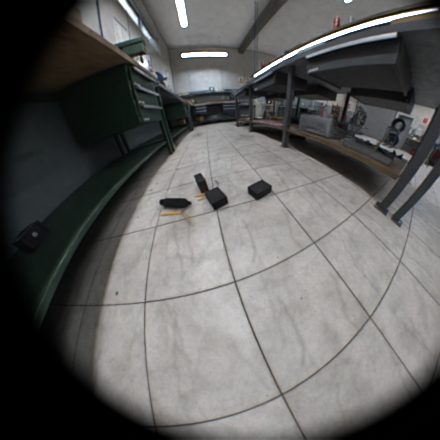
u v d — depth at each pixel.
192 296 0.217
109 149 0.665
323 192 0.576
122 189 0.595
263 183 0.560
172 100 1.543
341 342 0.116
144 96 0.516
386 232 0.339
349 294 0.204
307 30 1.572
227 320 0.182
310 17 1.090
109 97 0.318
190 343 0.126
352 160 1.042
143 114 0.534
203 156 1.003
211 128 2.843
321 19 1.063
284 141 1.172
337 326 0.148
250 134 1.819
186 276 0.258
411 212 0.405
